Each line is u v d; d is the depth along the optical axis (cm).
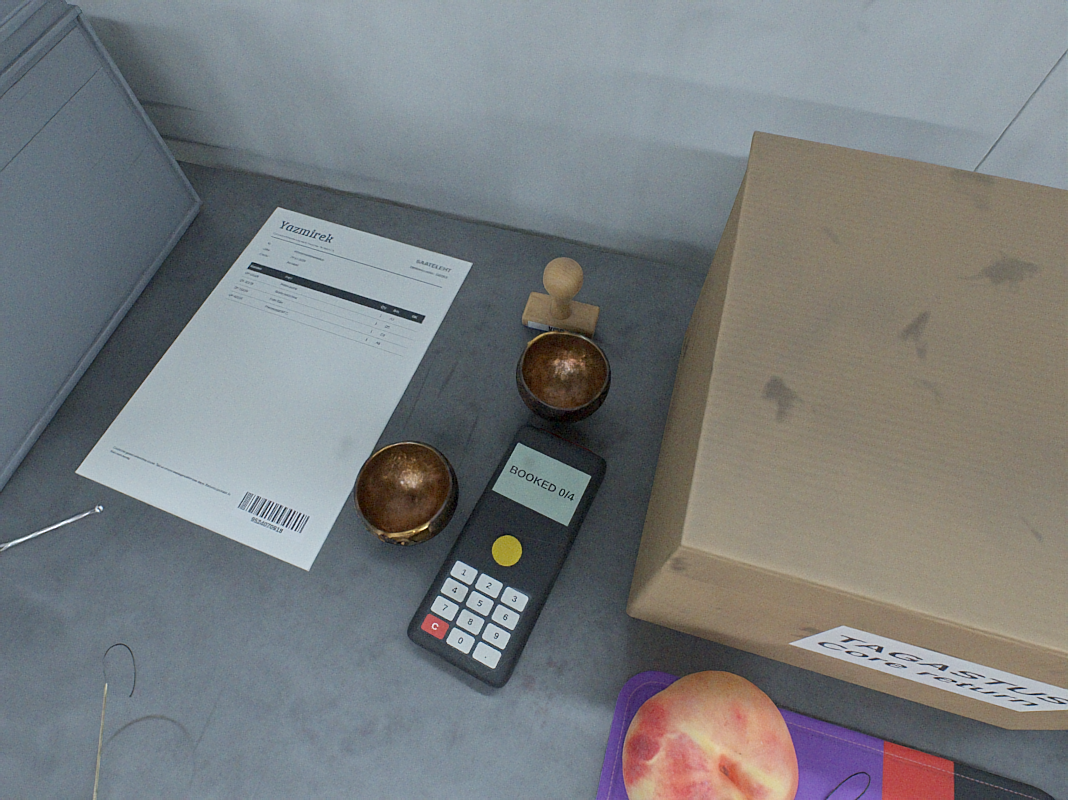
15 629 42.0
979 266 29.9
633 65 47.5
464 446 48.1
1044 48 38.3
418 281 55.9
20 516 45.9
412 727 38.8
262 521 45.3
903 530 23.7
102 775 37.8
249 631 41.8
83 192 47.8
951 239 30.8
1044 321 28.3
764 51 43.7
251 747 38.4
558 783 37.3
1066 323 28.2
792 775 31.5
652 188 57.2
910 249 30.5
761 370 27.3
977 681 30.2
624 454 47.6
